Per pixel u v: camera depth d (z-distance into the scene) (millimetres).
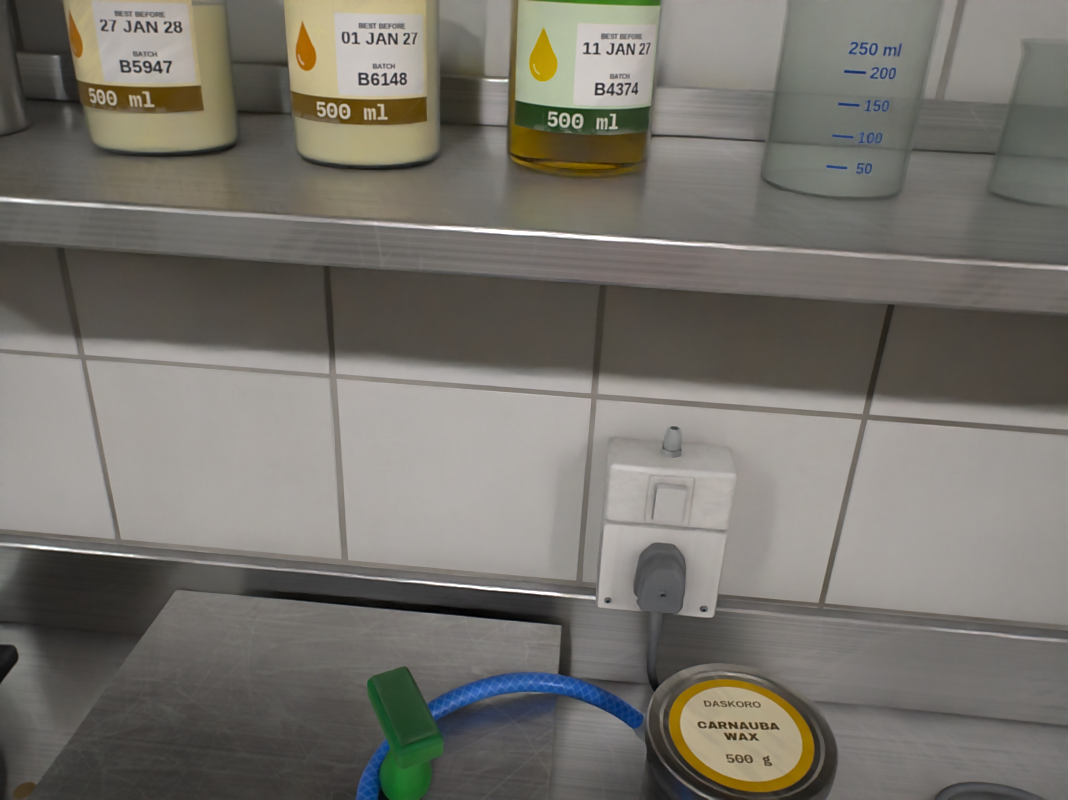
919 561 696
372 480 709
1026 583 695
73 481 737
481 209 376
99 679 738
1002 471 655
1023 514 669
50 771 524
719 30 543
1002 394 629
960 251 347
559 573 733
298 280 640
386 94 417
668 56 552
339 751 546
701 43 547
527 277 360
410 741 466
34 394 703
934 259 342
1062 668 709
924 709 740
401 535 731
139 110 427
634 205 393
